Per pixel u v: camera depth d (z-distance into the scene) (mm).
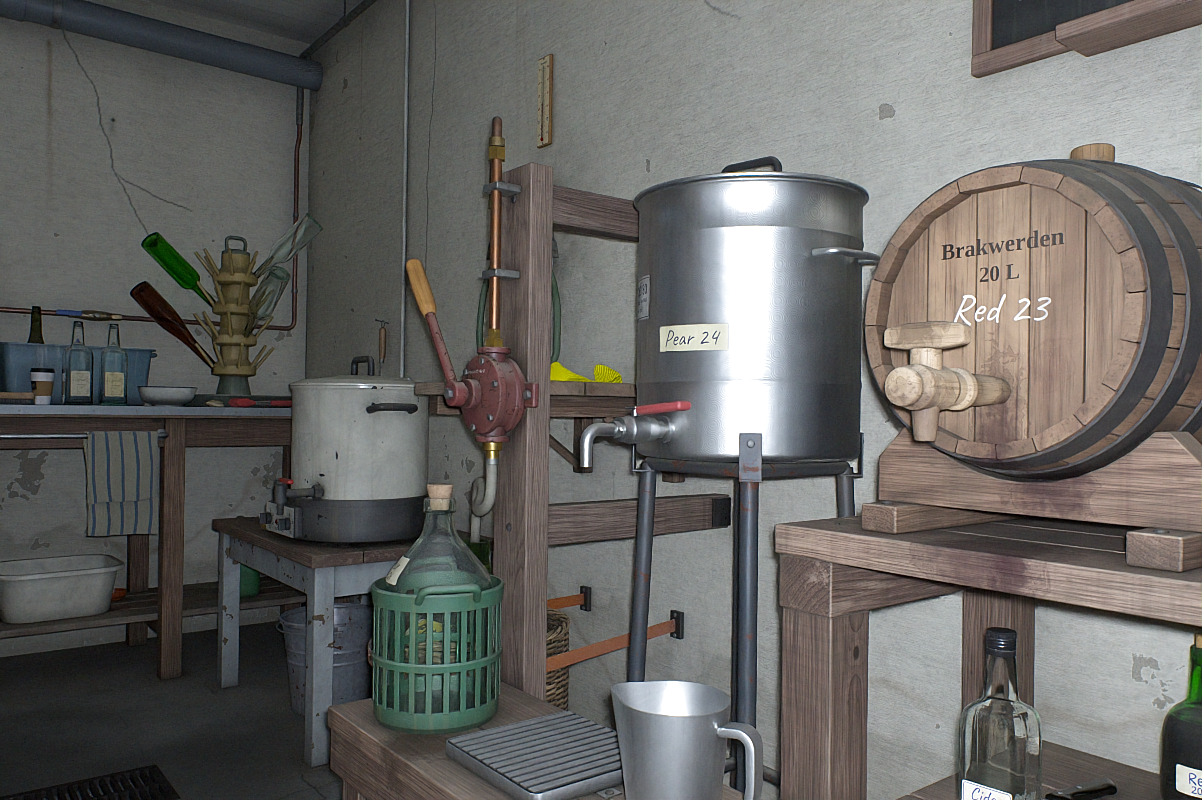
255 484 3513
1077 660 1259
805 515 1639
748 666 1190
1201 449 798
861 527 1016
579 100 2201
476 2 2603
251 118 3499
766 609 1708
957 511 1029
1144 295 748
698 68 1874
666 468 1333
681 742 884
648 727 891
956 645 1403
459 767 1128
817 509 1618
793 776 1025
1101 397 771
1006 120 1351
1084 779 1121
